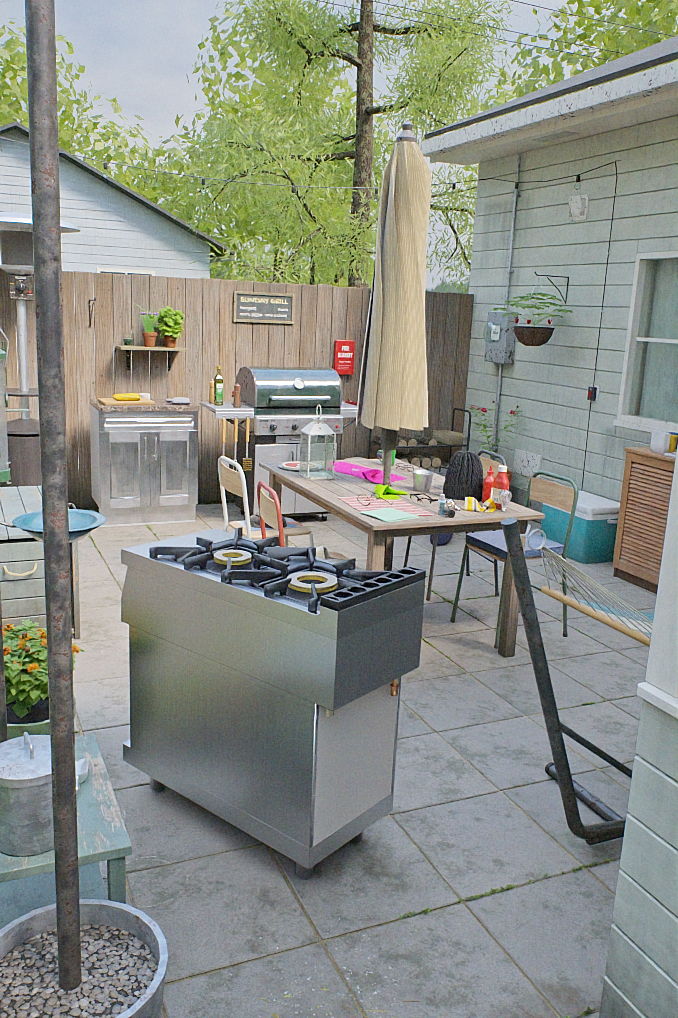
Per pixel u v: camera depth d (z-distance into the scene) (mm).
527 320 6414
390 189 4104
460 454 4201
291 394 6299
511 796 2986
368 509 3929
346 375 7346
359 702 2424
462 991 2114
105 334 6490
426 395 4404
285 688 2327
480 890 2490
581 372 6433
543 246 6789
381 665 2365
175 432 6259
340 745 2389
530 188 6877
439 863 2604
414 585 2423
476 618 4709
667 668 1732
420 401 4275
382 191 4142
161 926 2288
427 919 2360
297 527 4692
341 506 3973
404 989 2112
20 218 5299
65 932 1631
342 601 2169
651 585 5324
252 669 2403
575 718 3593
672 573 1706
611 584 5446
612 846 2727
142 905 2365
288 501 6497
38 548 4014
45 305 1364
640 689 1777
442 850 2668
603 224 6134
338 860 2595
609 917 2401
